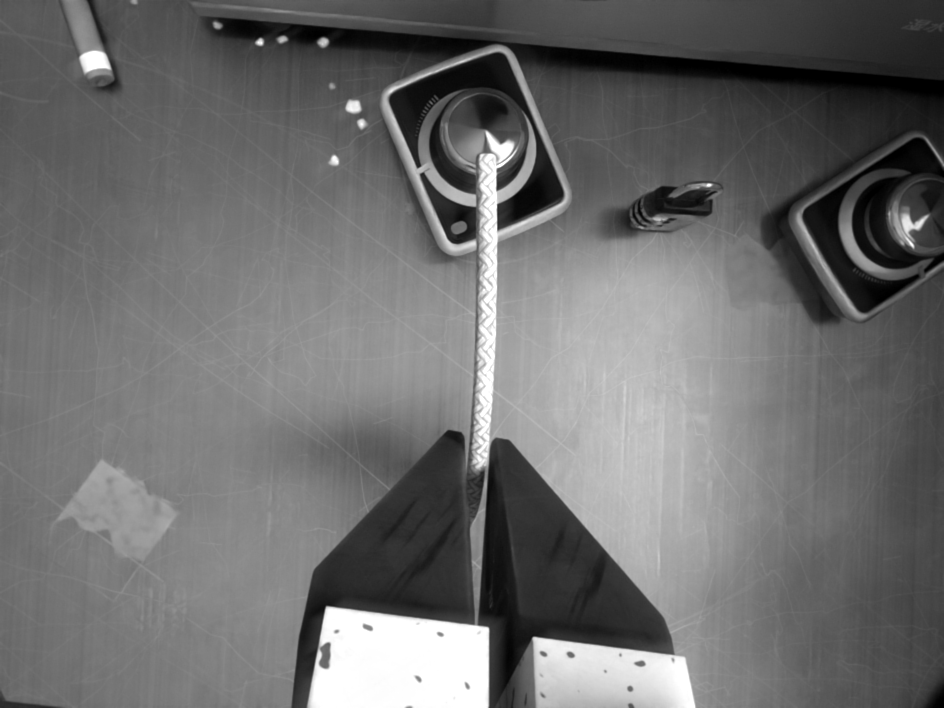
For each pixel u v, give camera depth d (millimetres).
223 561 299
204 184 301
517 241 313
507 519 136
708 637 319
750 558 322
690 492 319
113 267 297
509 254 313
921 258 293
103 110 297
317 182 305
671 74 321
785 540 323
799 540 324
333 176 306
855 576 326
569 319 315
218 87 302
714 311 322
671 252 320
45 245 294
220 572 299
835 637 325
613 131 318
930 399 331
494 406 311
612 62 319
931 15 267
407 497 136
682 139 321
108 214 297
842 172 311
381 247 308
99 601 294
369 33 308
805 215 307
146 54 299
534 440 313
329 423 304
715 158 323
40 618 292
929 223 288
